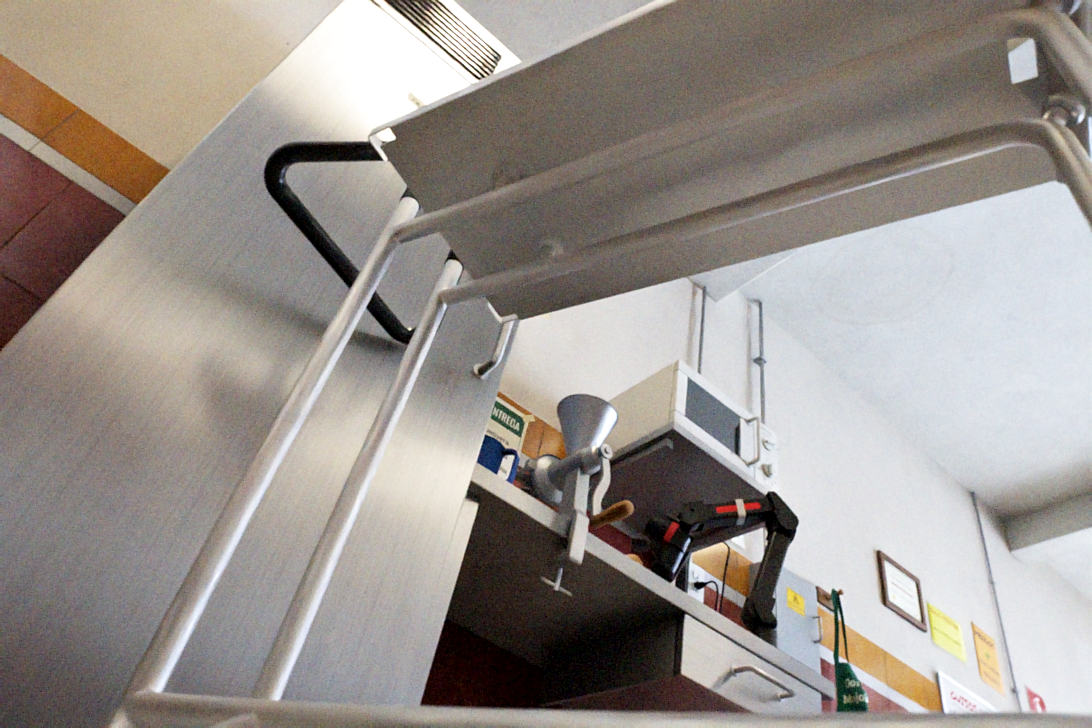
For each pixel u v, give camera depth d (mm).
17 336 843
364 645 940
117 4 1994
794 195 774
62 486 802
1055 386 3656
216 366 988
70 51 1829
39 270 1530
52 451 811
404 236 917
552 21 2854
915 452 4099
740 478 2030
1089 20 614
